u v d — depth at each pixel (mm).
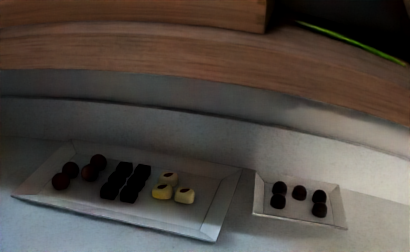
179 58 350
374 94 318
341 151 674
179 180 704
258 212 638
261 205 656
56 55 373
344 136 668
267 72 338
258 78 344
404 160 643
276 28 406
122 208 642
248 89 665
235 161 746
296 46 345
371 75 309
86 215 635
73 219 627
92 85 730
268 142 704
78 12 399
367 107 329
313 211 645
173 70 359
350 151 669
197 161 731
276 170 735
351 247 601
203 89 686
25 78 748
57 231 606
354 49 384
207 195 674
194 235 583
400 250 601
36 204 654
